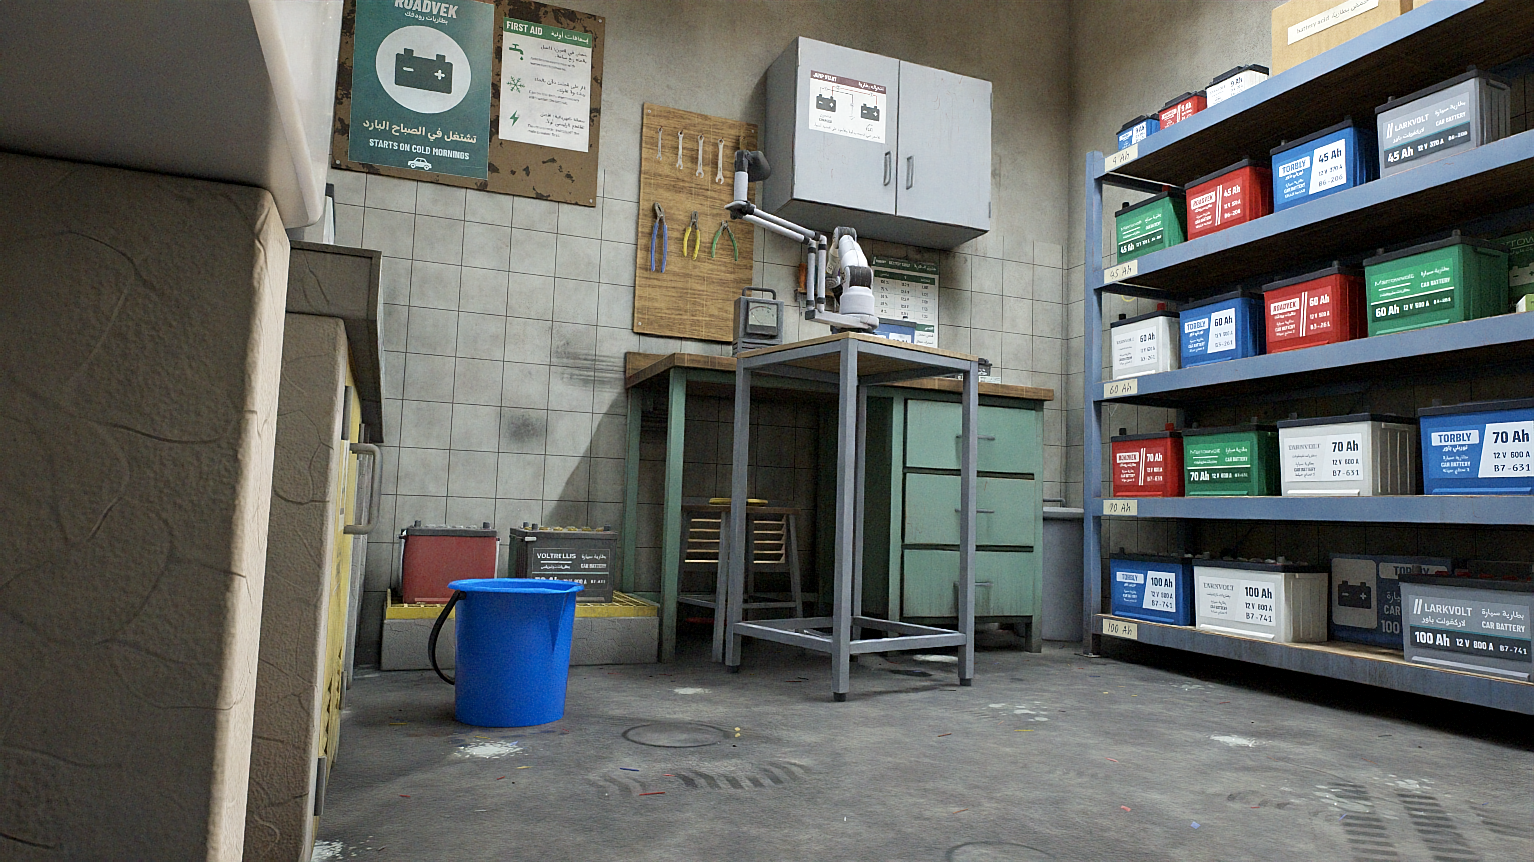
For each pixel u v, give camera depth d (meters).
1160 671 2.846
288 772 0.895
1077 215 3.998
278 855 0.887
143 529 0.433
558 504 3.173
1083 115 4.002
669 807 1.385
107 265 0.434
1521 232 2.402
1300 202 2.550
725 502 2.900
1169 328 2.967
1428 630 2.144
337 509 1.061
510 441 3.128
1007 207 3.942
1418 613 2.167
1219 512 2.663
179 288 0.444
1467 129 2.158
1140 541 3.547
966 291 3.838
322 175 0.505
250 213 0.458
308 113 0.418
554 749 1.694
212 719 0.438
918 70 3.471
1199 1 3.445
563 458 3.189
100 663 0.423
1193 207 2.894
